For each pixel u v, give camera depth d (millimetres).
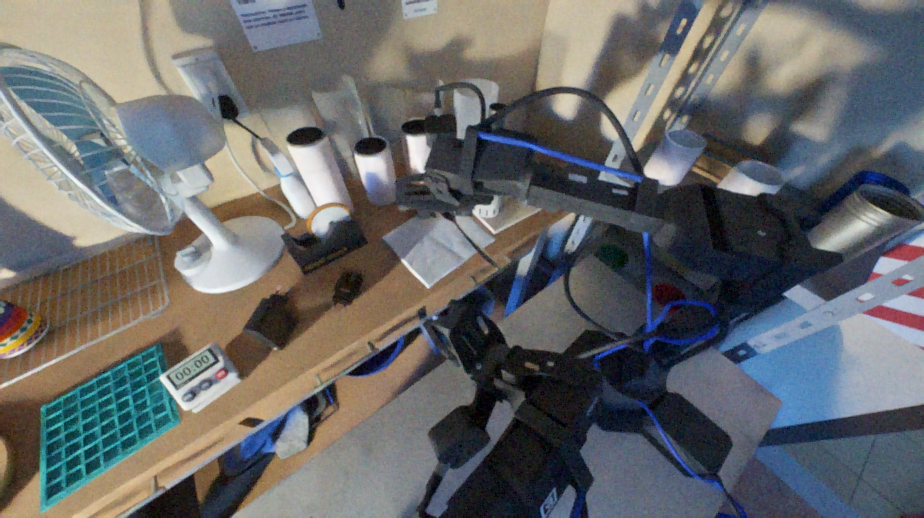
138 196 631
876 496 1040
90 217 604
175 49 526
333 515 474
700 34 686
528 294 1560
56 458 410
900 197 457
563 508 479
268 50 605
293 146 537
